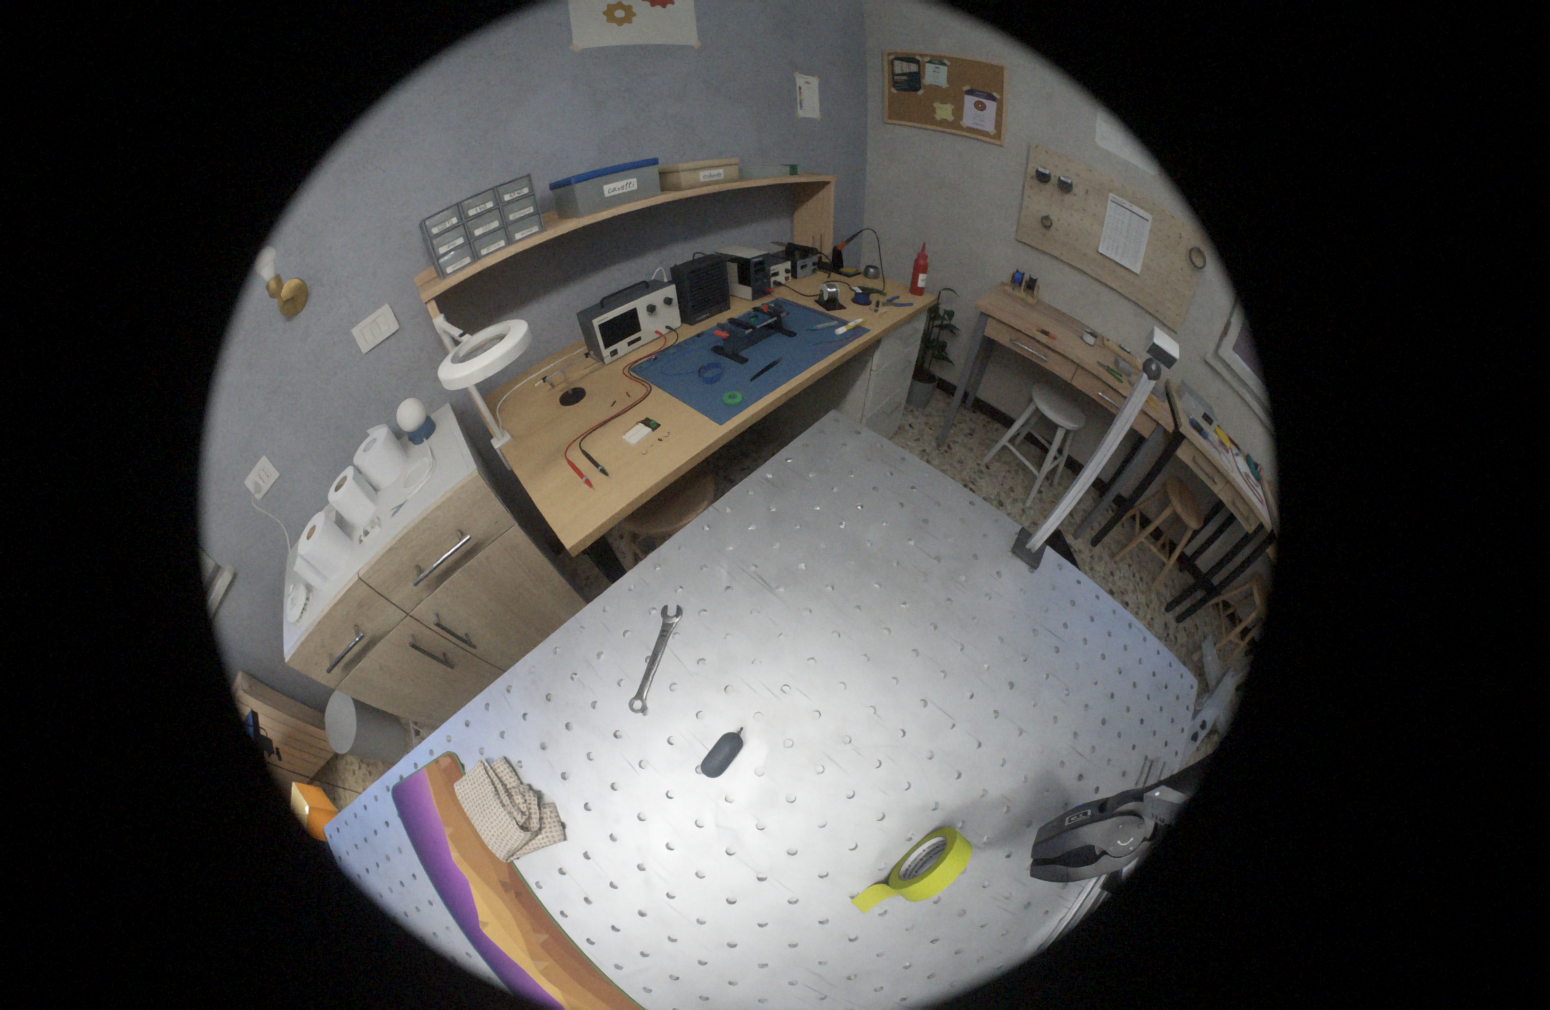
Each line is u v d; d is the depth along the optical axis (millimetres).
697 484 1047
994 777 339
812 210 1220
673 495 1031
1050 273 1104
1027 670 421
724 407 764
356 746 664
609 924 250
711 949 232
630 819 353
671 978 197
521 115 483
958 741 382
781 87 831
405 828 280
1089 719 346
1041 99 522
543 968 174
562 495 652
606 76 524
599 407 804
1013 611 482
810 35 667
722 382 820
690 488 1041
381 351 611
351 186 297
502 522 743
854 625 502
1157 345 211
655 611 547
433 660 737
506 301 812
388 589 568
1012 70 491
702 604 538
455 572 703
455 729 410
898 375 1298
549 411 816
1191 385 759
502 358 368
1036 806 293
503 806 319
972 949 169
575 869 300
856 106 1065
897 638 484
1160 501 1138
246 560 409
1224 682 506
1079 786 287
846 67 864
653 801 370
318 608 447
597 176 613
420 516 583
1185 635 874
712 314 1034
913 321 1142
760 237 1289
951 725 407
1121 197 578
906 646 475
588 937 231
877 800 352
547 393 866
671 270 909
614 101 602
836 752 399
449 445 705
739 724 431
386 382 662
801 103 928
